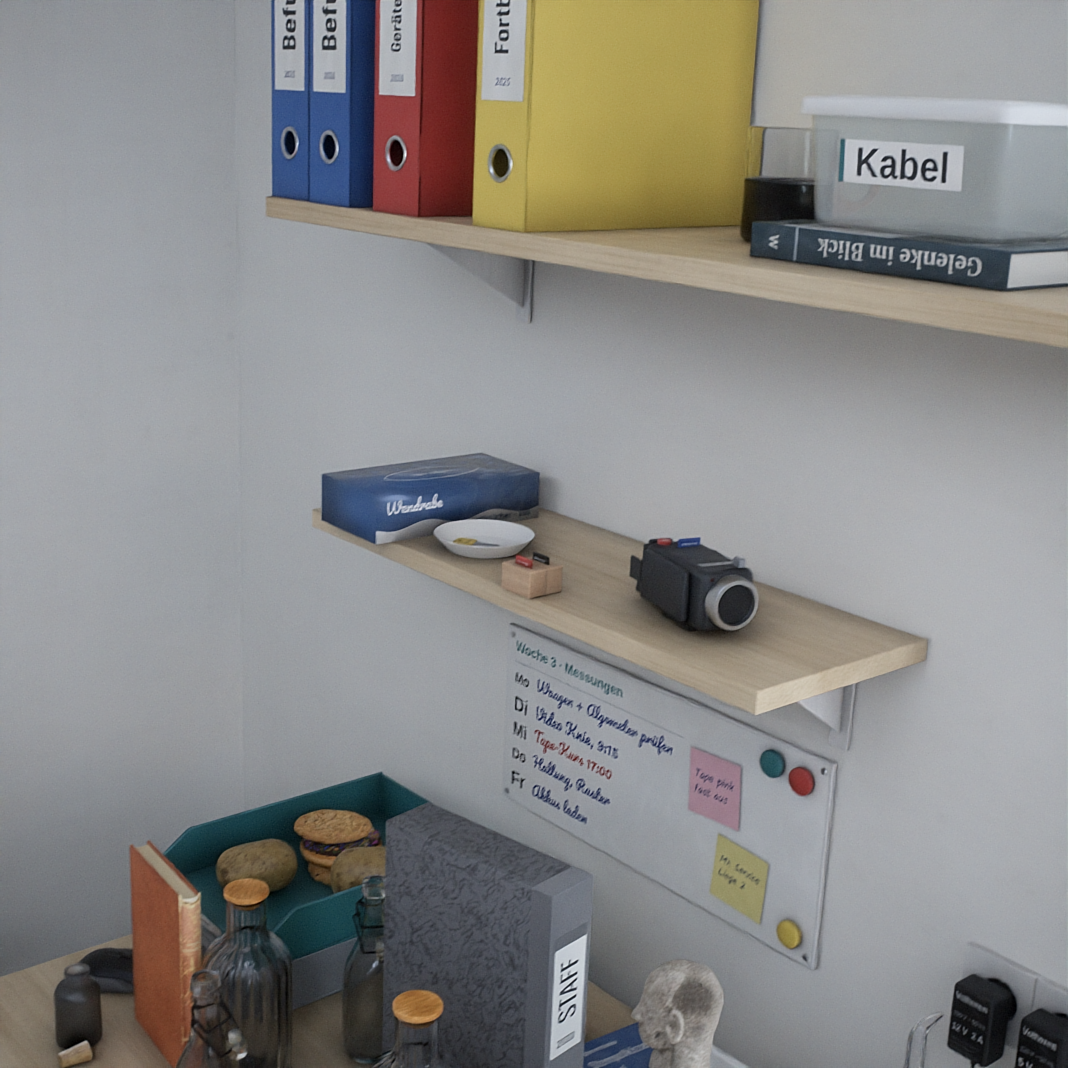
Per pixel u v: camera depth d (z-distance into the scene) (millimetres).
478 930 1545
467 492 1769
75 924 2455
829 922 1633
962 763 1474
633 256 1282
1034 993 1439
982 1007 1432
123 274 2252
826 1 1466
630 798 1833
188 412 2372
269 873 1915
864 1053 1623
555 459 1863
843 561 1549
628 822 1842
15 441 2207
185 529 2416
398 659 2185
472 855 1542
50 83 2120
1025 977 1443
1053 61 1299
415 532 1737
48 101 2124
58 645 2324
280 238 2261
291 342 2280
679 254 1259
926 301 1071
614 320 1750
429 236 1490
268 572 2430
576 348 1806
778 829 1656
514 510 1818
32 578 2272
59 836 2400
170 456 2370
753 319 1593
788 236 1235
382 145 1539
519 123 1378
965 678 1457
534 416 1881
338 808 2127
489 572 1627
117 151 2203
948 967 1522
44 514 2261
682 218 1516
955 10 1363
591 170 1428
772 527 1614
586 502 1831
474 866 1532
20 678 2297
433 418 2039
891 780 1542
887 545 1504
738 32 1506
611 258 1303
